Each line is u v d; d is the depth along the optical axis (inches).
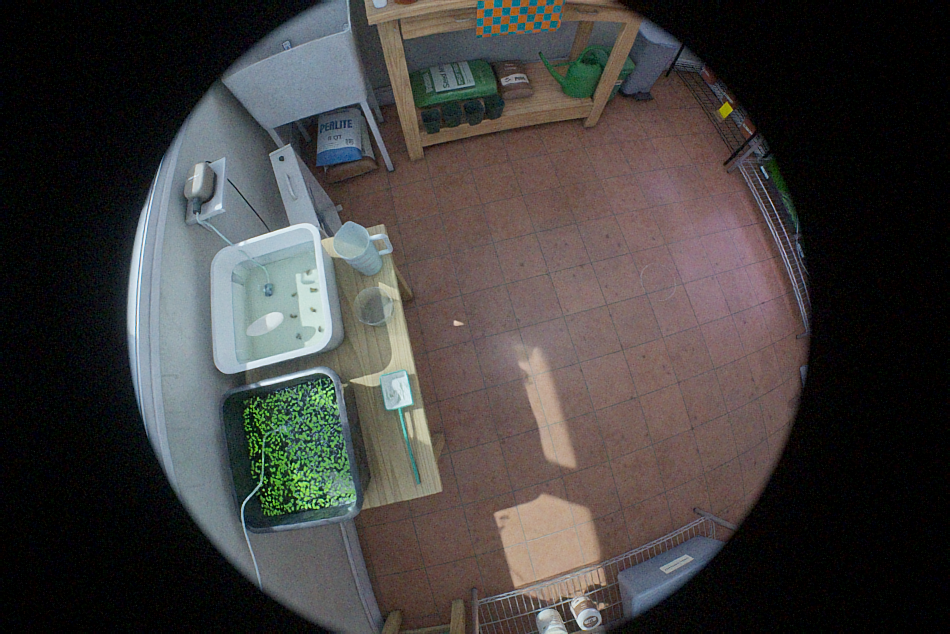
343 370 35.27
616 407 57.51
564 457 55.49
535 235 65.81
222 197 31.16
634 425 56.69
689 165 70.70
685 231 66.26
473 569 50.88
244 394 29.89
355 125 64.26
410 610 48.89
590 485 54.25
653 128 73.30
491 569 50.87
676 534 46.94
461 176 69.27
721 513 52.04
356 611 42.21
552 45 68.64
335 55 39.64
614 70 56.65
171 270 27.50
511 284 63.26
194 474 24.08
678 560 41.23
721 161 71.38
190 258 30.77
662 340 60.47
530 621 48.26
